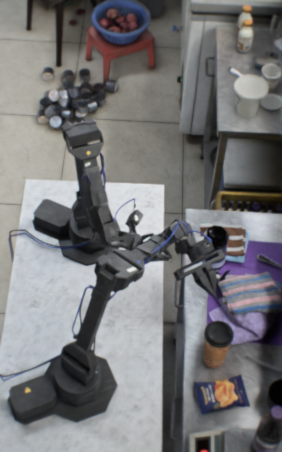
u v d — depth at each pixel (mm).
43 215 2453
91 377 2072
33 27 4485
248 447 2002
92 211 2188
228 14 3316
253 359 2254
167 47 4404
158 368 2197
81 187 2153
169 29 4500
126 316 2298
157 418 2105
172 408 2266
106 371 2178
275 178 3260
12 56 4328
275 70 2996
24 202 2553
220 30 3249
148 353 2225
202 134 3879
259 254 2488
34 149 3904
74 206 2333
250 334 2279
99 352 2223
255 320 2268
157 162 3868
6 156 3871
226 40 3211
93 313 1959
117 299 2333
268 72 3011
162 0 4480
